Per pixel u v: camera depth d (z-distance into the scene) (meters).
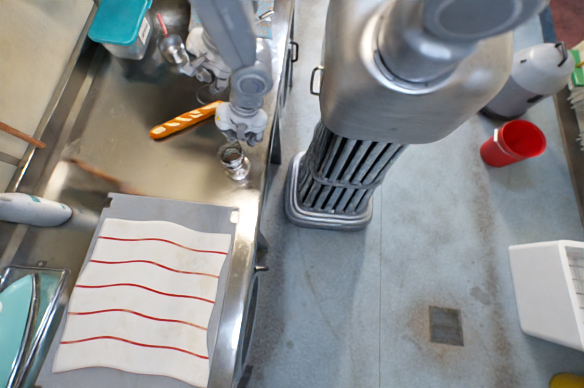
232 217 0.752
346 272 1.607
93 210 0.756
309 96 1.982
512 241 1.699
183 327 0.664
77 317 0.665
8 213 0.616
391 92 0.464
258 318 1.514
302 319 1.520
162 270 0.704
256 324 1.505
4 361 0.613
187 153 0.818
